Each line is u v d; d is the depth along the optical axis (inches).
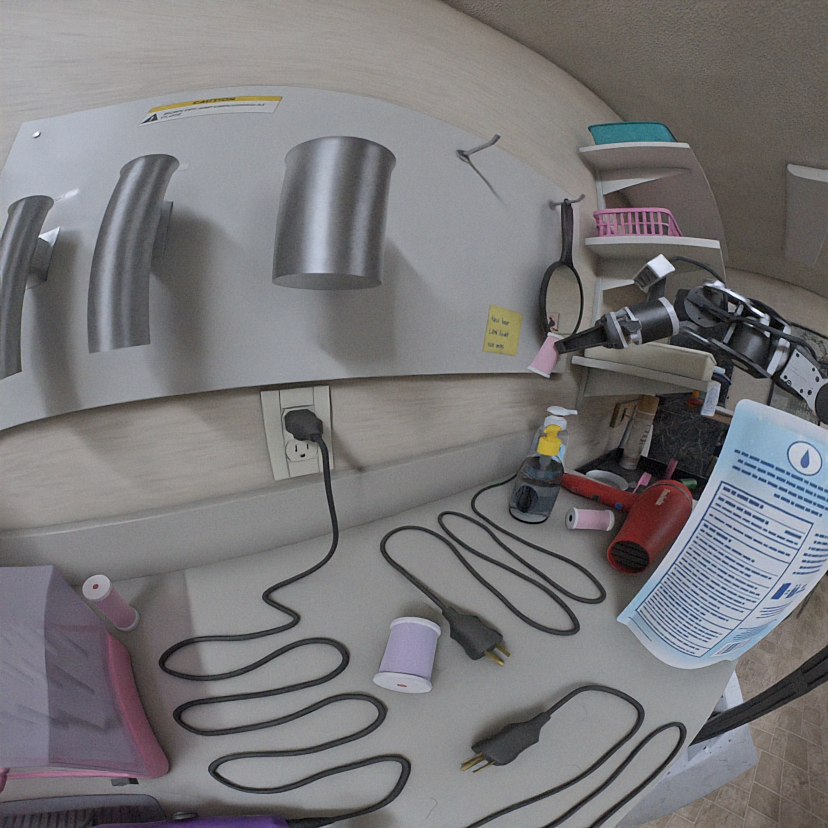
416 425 15.50
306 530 13.11
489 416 18.66
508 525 15.45
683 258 9.14
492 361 16.06
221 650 6.77
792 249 19.00
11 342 2.50
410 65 4.75
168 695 4.06
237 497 10.85
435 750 4.26
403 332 12.28
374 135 7.33
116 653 4.08
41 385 4.77
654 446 47.22
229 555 11.13
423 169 9.24
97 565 7.27
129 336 4.92
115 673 3.15
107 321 4.32
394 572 11.79
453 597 10.53
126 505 8.40
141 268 4.54
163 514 8.95
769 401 59.44
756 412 4.84
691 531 6.61
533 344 17.65
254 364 9.38
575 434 27.85
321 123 5.99
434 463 16.33
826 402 4.79
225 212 6.51
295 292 9.16
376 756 3.94
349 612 9.49
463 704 5.97
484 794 2.22
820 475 3.09
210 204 6.06
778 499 4.21
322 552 12.63
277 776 2.33
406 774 3.21
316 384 11.64
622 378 21.56
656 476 27.48
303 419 10.27
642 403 26.95
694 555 6.40
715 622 4.96
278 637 7.91
